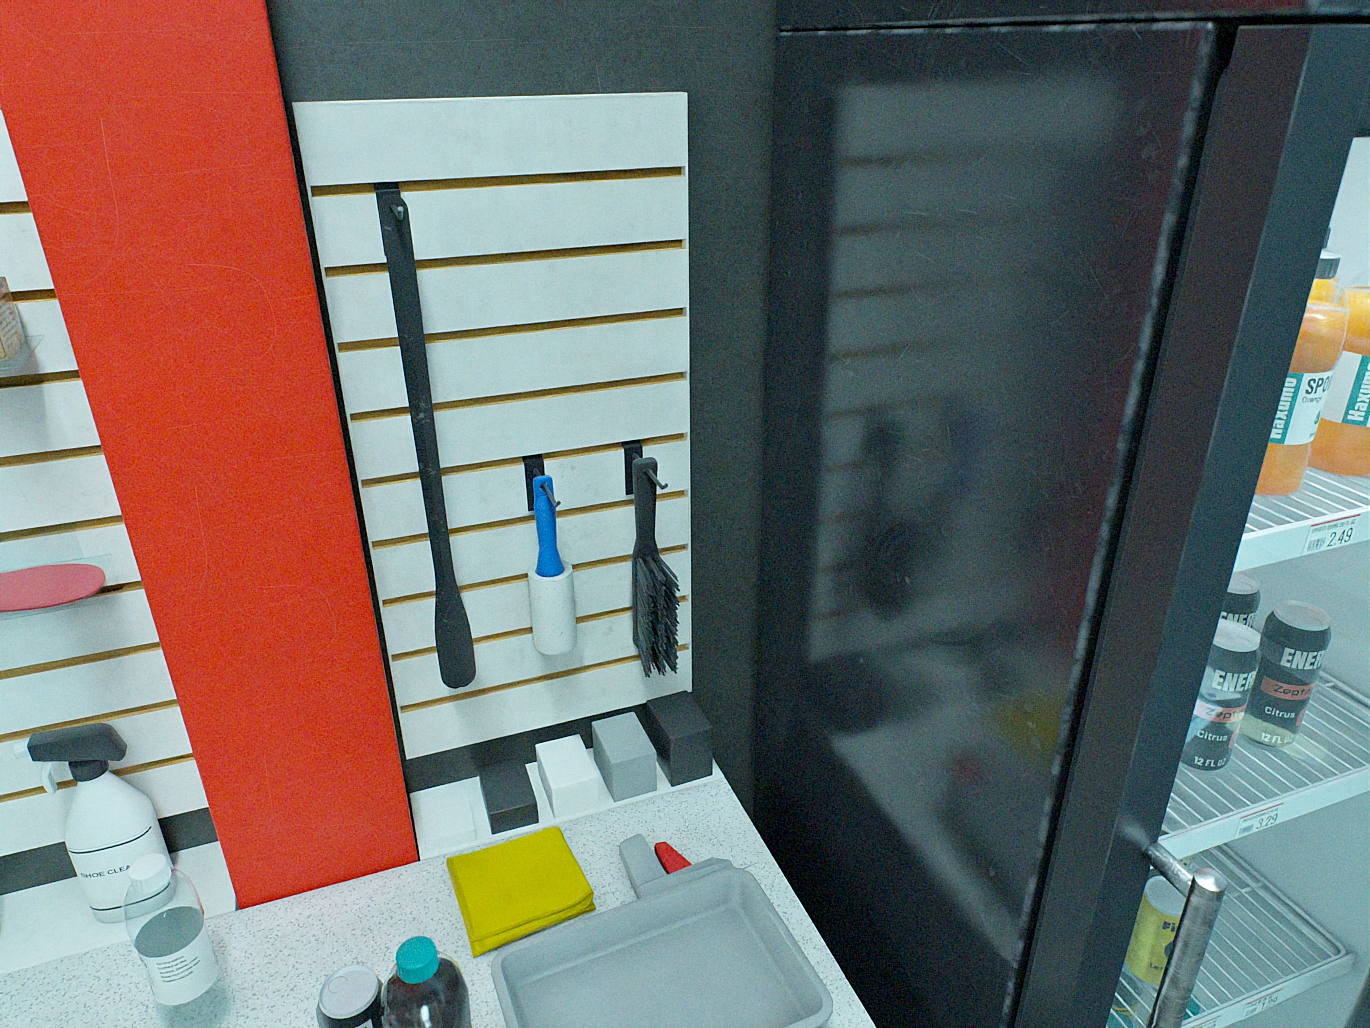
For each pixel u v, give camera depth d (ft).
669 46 3.254
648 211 3.396
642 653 3.896
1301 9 1.575
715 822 3.957
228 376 2.815
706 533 4.128
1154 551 2.058
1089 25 1.996
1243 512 2.001
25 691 3.307
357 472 3.405
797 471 3.652
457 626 3.625
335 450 3.017
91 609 3.273
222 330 2.759
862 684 3.437
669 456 3.833
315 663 3.292
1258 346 1.815
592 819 3.978
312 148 2.942
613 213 3.354
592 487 3.767
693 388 3.819
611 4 3.136
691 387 3.814
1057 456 2.292
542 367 3.492
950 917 3.123
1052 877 2.645
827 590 3.578
